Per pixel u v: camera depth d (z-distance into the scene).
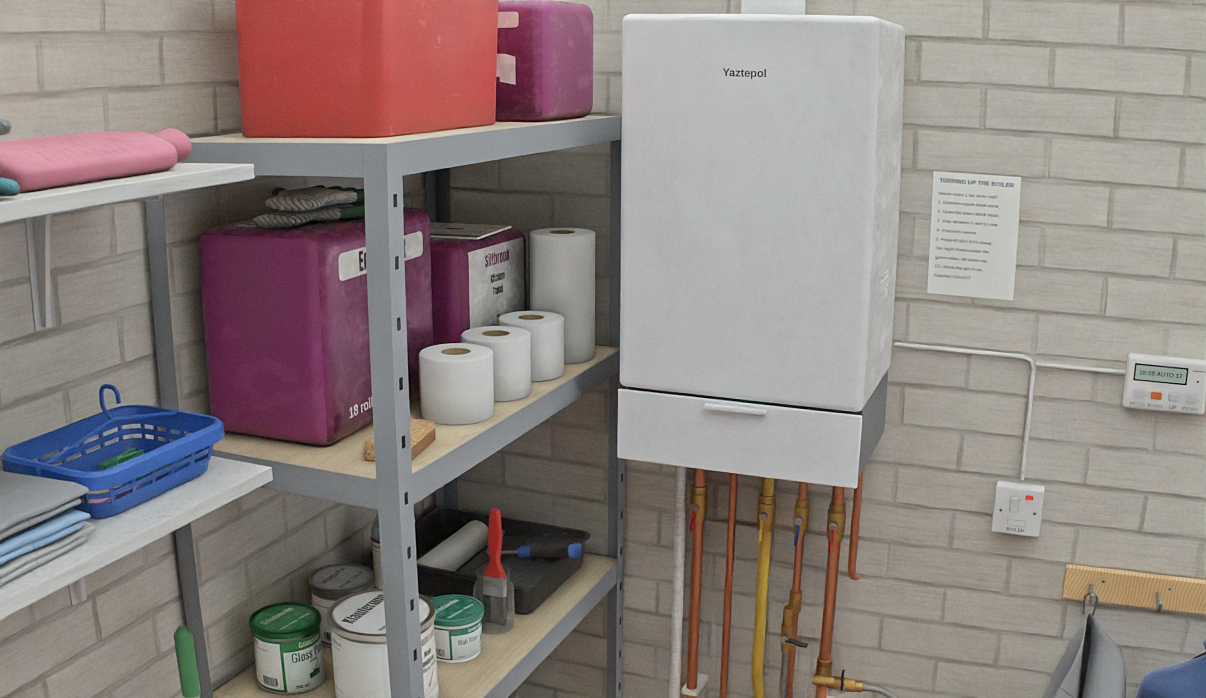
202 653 1.690
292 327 1.567
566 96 1.918
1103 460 1.920
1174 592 1.898
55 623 1.452
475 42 1.696
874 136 1.671
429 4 1.563
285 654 1.736
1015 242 1.902
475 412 1.723
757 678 2.193
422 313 1.811
